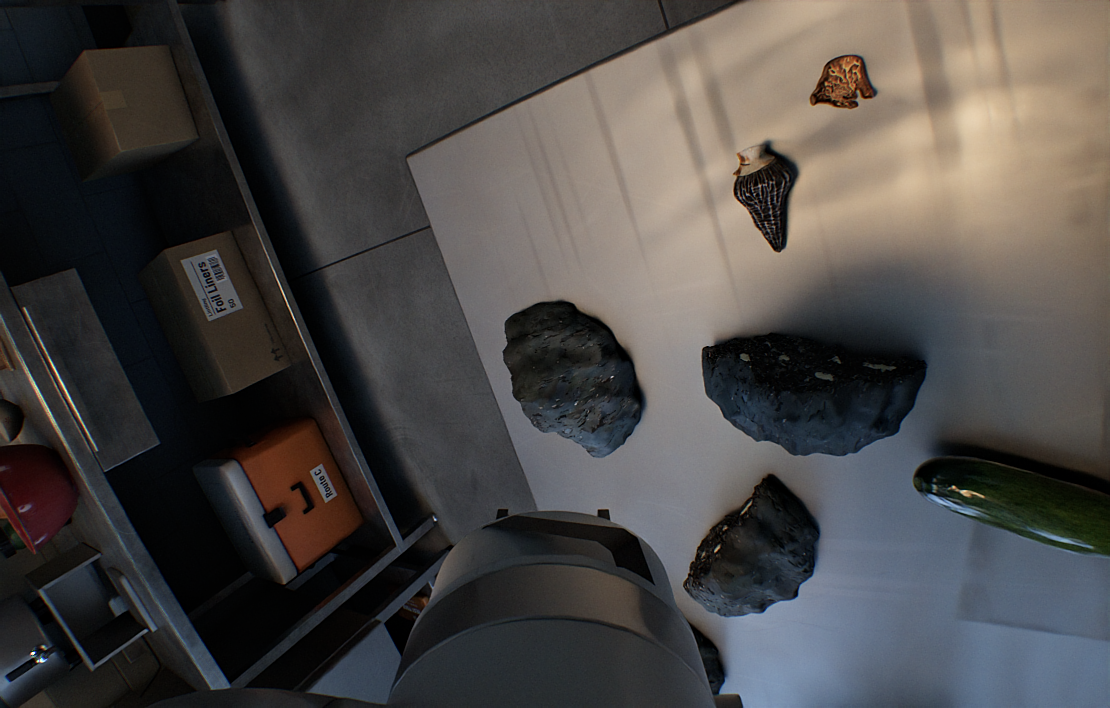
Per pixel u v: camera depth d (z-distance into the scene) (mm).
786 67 249
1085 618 262
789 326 296
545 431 363
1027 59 199
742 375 287
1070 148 202
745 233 290
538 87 1254
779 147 264
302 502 1872
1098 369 224
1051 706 289
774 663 390
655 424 367
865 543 318
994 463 251
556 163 332
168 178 1898
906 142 234
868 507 309
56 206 1832
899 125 233
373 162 1615
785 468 328
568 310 361
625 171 312
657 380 353
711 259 305
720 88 268
